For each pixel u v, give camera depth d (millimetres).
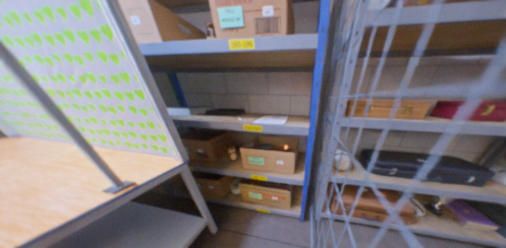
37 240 284
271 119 805
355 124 618
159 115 495
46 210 342
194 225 767
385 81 866
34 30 460
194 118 795
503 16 386
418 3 429
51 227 300
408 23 429
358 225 1001
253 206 1046
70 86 557
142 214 828
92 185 439
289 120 812
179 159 603
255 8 511
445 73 791
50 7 409
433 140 988
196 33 776
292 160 814
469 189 712
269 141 1170
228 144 1166
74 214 333
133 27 598
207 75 1069
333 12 719
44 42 476
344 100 574
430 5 402
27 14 436
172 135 546
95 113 608
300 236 911
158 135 592
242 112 1067
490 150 916
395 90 880
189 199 1208
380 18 435
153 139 612
